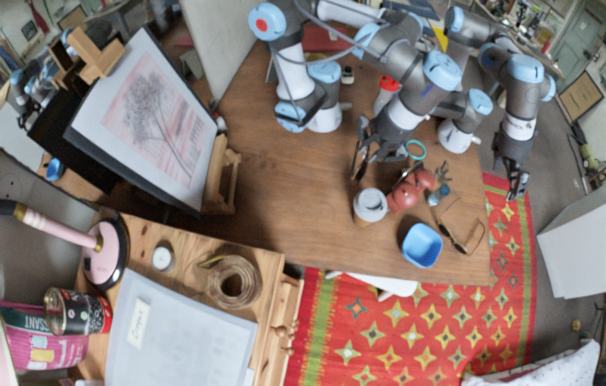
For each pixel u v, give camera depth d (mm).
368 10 313
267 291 292
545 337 895
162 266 297
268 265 305
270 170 660
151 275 302
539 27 1927
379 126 397
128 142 300
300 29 360
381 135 405
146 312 260
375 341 1081
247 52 926
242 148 695
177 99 422
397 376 986
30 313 145
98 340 253
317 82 529
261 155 681
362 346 1075
